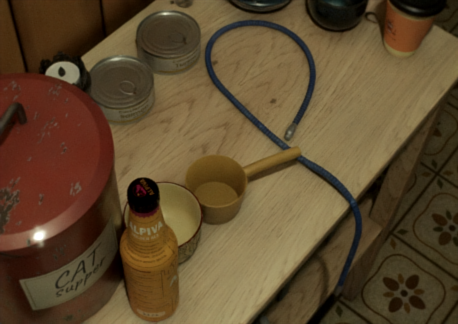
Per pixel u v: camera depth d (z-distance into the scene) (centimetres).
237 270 82.0
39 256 63.0
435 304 168.3
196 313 79.0
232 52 100.0
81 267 68.7
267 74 98.0
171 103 94.8
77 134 66.3
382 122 94.1
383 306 167.8
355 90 97.0
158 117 93.5
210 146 91.2
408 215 181.6
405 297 169.2
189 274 81.6
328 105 95.4
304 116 94.3
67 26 95.4
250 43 101.0
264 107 94.9
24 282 66.0
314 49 100.8
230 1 105.6
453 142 194.6
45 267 64.9
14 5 84.8
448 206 183.3
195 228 83.0
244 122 93.5
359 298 168.8
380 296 169.2
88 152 65.3
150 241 65.0
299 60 99.6
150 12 103.9
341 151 91.4
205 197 86.8
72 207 62.2
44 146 65.3
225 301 79.9
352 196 86.6
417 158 119.8
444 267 173.7
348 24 99.8
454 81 98.7
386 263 174.0
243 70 98.3
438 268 173.5
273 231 84.9
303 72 98.4
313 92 96.5
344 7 96.9
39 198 62.4
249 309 79.4
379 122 94.1
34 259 63.0
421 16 91.2
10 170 63.8
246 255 83.1
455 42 102.7
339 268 134.4
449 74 99.2
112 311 78.8
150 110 93.8
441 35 103.3
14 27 87.2
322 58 99.9
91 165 64.6
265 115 94.2
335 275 133.5
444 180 187.7
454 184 187.1
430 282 171.4
